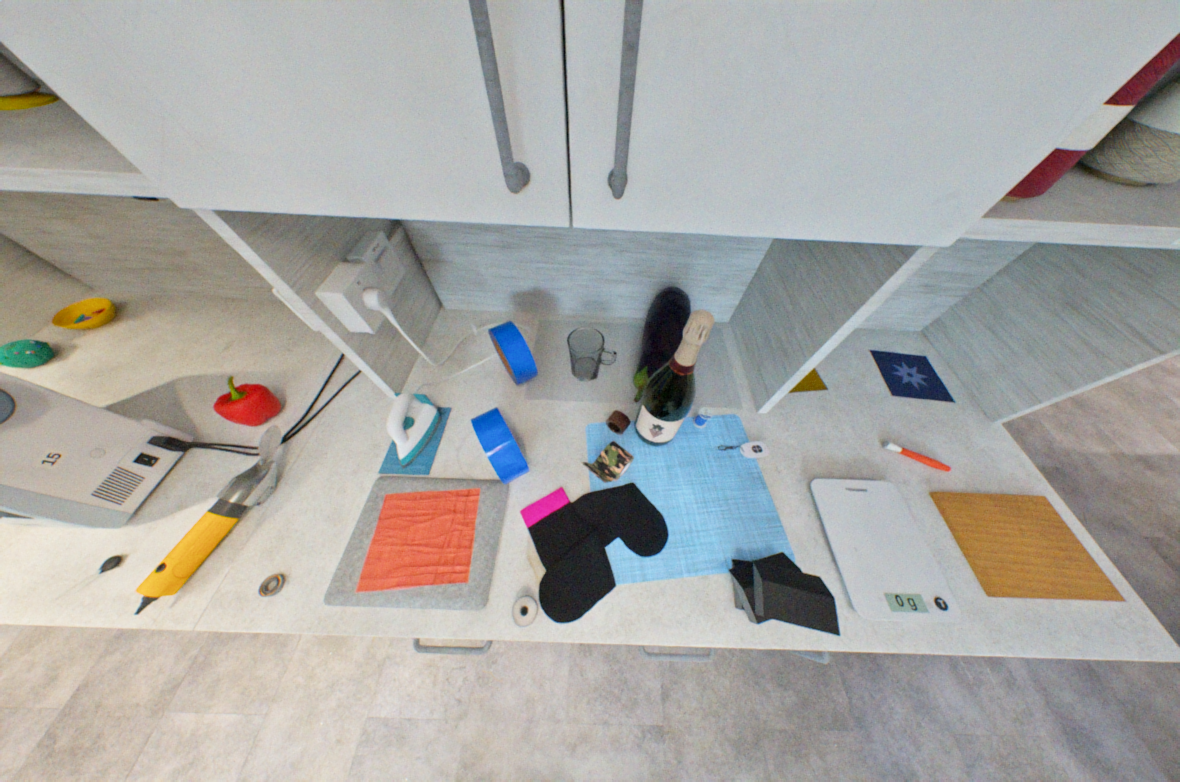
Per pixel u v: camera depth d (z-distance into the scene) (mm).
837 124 234
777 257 604
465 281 725
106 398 621
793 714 931
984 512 544
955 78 212
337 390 651
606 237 623
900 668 1000
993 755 898
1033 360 605
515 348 577
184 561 441
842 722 925
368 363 554
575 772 851
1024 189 313
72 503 438
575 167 263
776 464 593
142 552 475
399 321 636
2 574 453
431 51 208
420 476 556
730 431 627
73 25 203
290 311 776
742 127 237
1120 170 358
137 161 269
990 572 491
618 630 442
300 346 714
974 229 318
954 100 221
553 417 633
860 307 408
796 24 194
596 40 202
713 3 188
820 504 535
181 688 916
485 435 463
